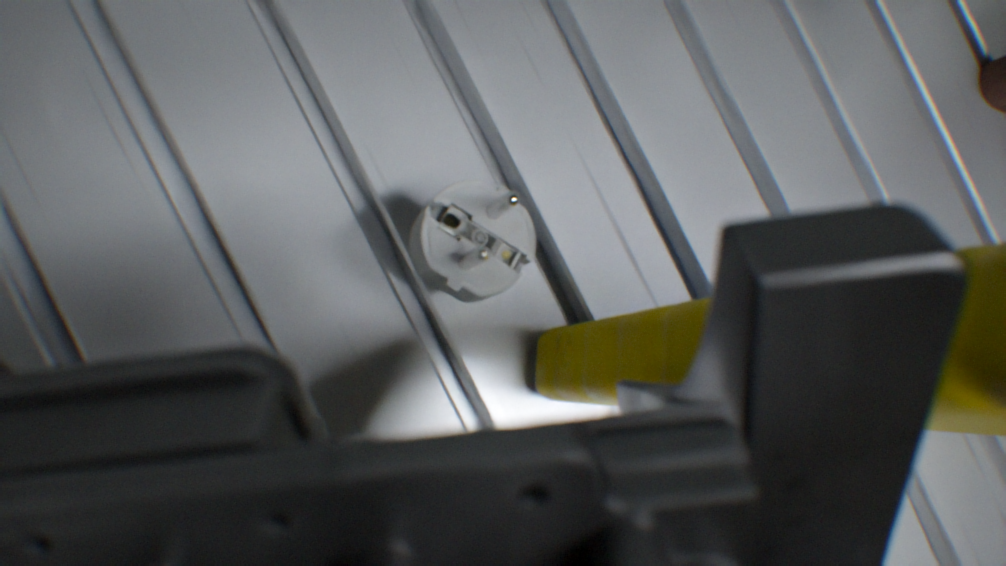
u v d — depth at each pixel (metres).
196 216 0.258
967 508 0.333
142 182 0.243
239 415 0.063
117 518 0.057
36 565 0.061
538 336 0.279
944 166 0.356
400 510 0.057
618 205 0.297
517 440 0.055
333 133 0.277
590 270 0.289
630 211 0.298
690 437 0.062
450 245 0.229
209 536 0.059
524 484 0.056
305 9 0.268
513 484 0.056
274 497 0.056
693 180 0.310
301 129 0.262
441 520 0.058
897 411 0.078
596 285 0.289
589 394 0.227
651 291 0.296
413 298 0.278
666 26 0.316
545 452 0.054
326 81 0.267
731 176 0.316
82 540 0.059
